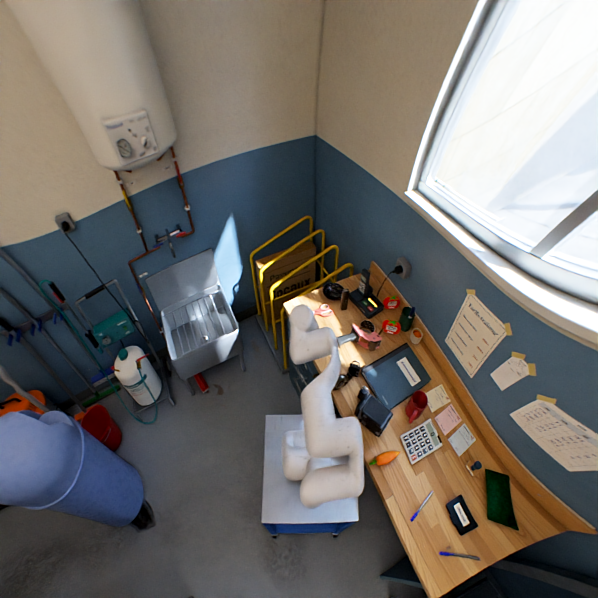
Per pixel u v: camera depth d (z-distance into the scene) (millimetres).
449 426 1173
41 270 1466
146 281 1880
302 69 1306
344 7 1123
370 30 1034
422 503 1045
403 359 1330
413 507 1044
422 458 1124
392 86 996
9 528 1912
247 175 1632
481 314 974
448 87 865
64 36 794
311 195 1914
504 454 1044
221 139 1401
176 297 2099
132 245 1649
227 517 1865
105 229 1486
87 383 2174
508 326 884
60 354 1938
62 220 1310
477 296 966
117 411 2304
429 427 1160
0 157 1139
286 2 1160
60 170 1207
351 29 1108
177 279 1989
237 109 1317
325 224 1974
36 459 1089
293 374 2017
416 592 1507
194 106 1238
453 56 823
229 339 1984
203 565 1723
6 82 1045
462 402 1215
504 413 1006
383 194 1264
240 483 1966
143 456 2107
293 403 2198
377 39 1015
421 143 956
